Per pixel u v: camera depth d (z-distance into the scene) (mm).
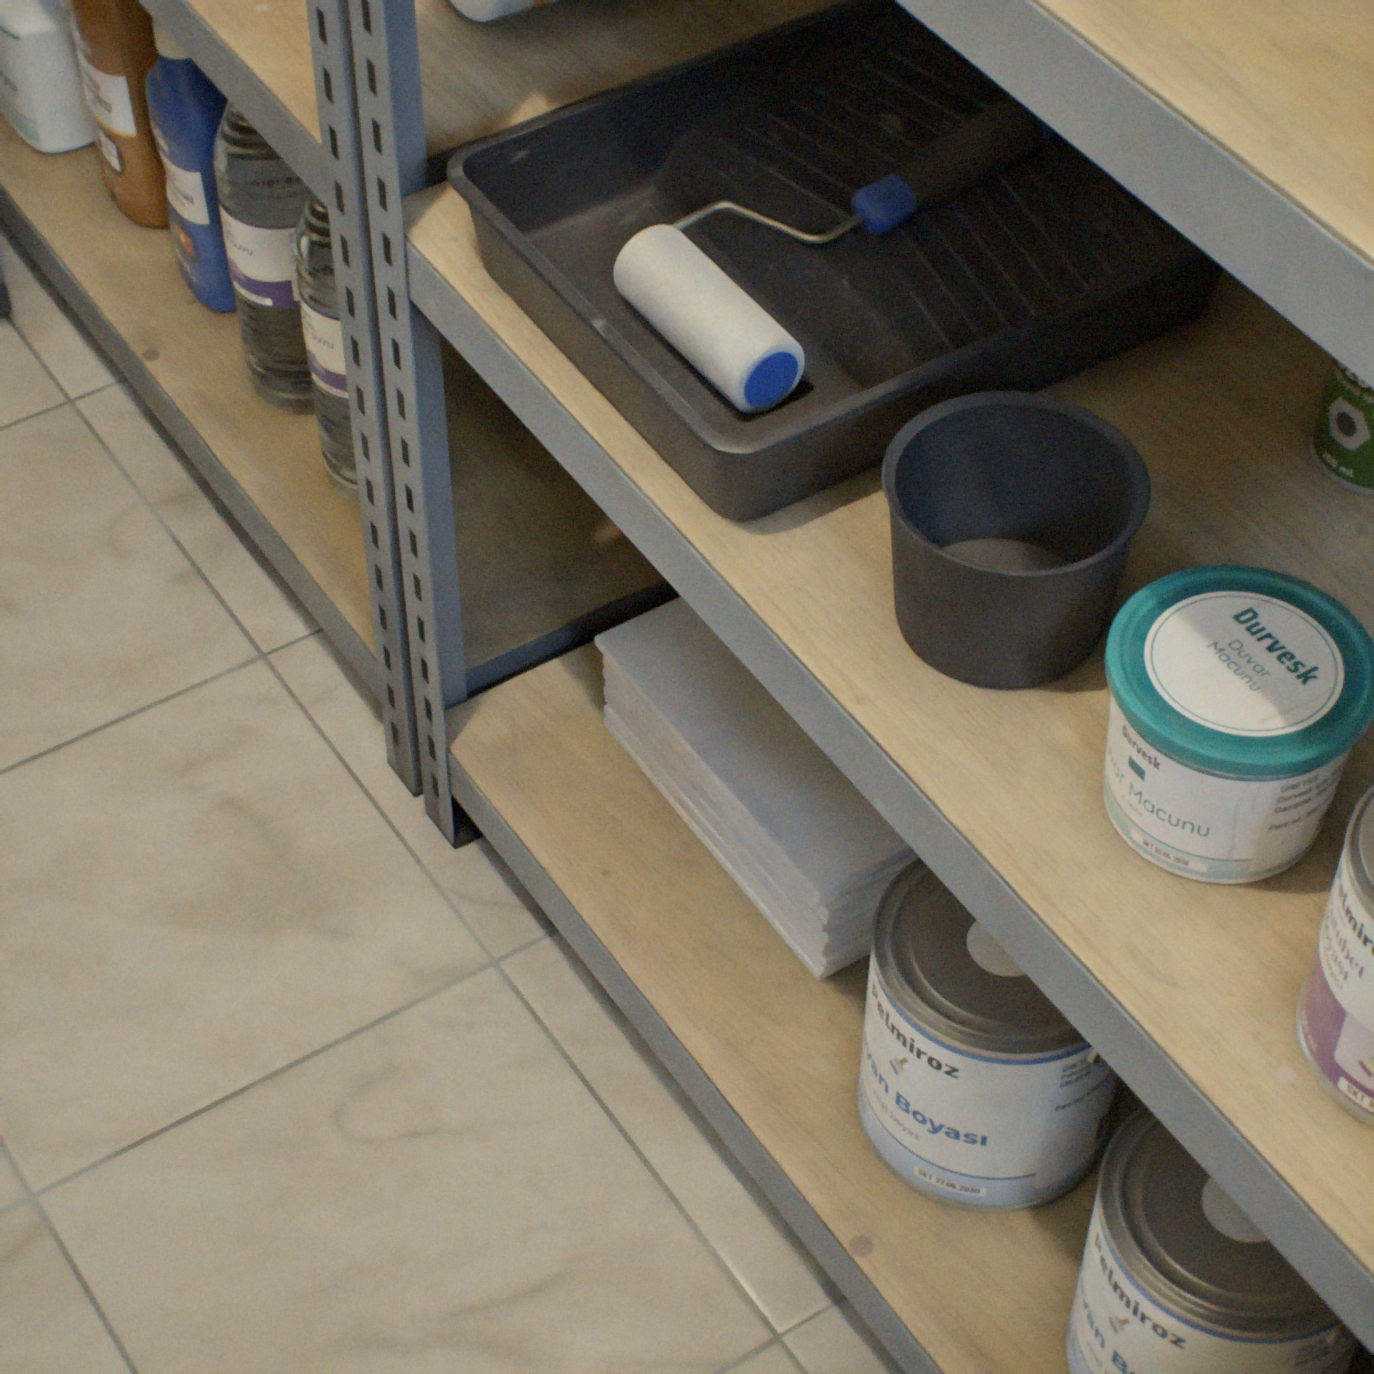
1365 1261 1094
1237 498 1387
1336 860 1231
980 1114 1529
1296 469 1402
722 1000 1699
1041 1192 1593
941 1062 1509
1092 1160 1613
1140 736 1178
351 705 1995
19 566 2088
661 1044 1705
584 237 1519
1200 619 1204
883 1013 1534
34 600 2064
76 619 2051
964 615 1261
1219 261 907
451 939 1854
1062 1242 1586
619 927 1736
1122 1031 1183
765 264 1488
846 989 1705
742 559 1356
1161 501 1385
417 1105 1765
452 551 1764
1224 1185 1161
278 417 2053
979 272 1447
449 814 1879
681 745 1744
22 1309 1665
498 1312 1665
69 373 2235
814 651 1314
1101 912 1210
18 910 1868
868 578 1347
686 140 1537
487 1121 1757
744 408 1409
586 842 1782
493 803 1804
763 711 1742
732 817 1725
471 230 1527
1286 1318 1379
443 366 2093
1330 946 1112
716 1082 1658
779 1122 1639
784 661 1323
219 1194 1719
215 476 2042
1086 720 1286
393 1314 1664
